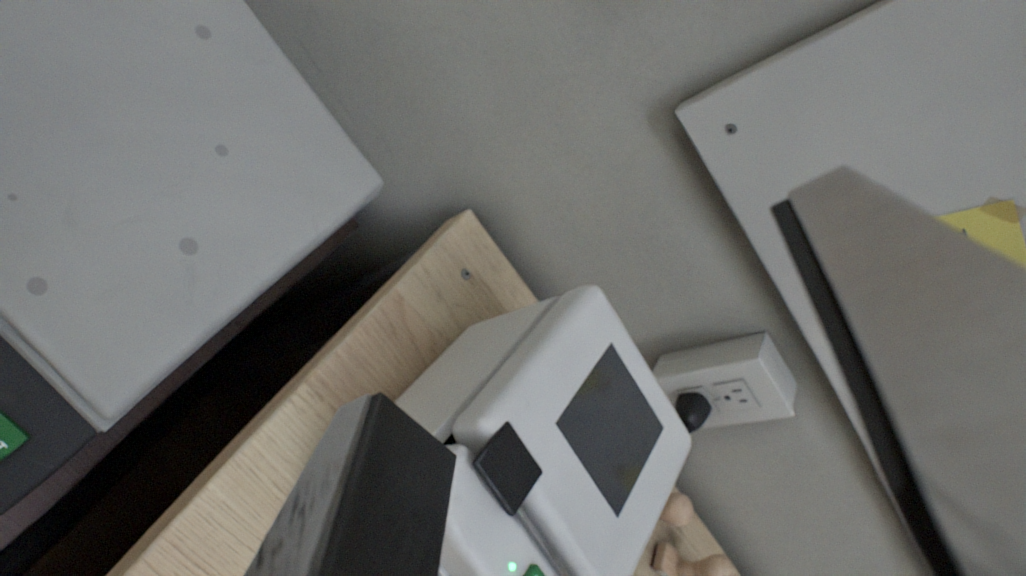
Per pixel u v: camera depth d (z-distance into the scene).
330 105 0.632
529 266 0.643
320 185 0.476
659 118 0.485
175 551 0.366
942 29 0.350
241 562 0.390
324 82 0.617
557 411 0.399
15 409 0.347
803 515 0.684
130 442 0.966
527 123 0.541
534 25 0.485
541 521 0.377
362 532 0.071
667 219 0.536
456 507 0.338
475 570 0.342
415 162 0.627
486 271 0.604
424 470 0.084
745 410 0.574
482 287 0.595
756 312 0.552
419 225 0.680
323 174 0.480
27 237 0.335
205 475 0.408
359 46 0.572
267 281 0.430
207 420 1.039
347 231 0.688
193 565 0.371
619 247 0.577
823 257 0.051
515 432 0.367
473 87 0.544
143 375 0.361
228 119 0.437
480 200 0.619
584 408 0.416
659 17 0.439
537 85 0.515
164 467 0.975
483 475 0.345
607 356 0.447
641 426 0.454
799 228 0.056
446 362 0.498
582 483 0.398
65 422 0.357
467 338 0.524
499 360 0.431
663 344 0.625
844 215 0.053
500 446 0.357
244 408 1.086
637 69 0.469
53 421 0.355
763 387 0.548
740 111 0.435
